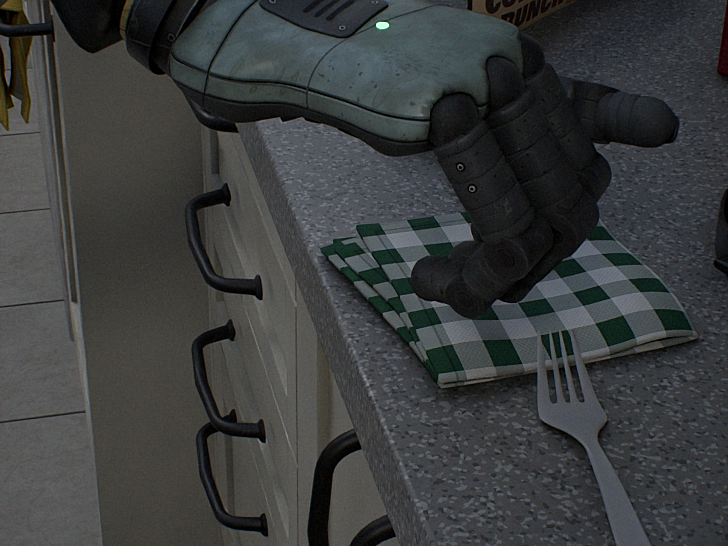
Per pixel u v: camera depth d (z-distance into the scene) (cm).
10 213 270.1
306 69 57.9
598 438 68.2
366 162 90.0
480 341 72.3
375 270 78.0
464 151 56.3
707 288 79.0
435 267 61.3
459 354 71.4
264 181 93.1
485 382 71.6
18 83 165.8
